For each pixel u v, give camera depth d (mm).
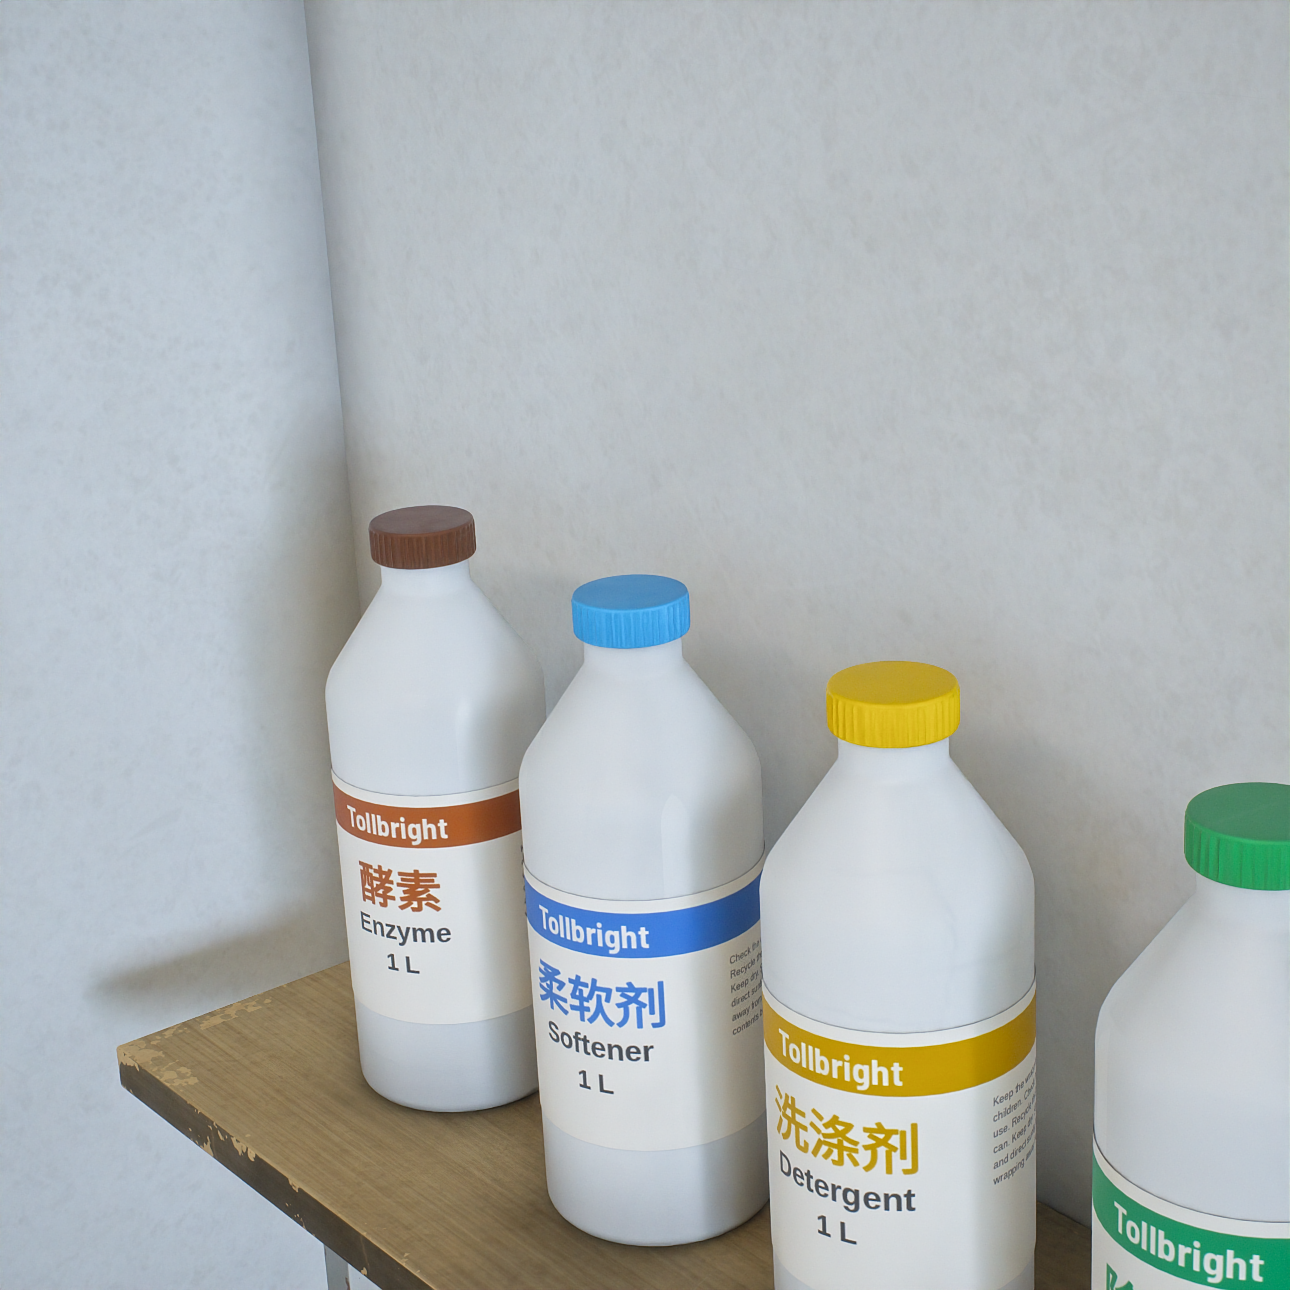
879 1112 760
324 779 1224
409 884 959
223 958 1211
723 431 955
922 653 896
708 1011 867
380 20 1073
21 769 1119
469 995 974
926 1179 766
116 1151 1198
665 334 969
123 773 1152
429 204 1078
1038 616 845
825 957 751
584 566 1052
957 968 746
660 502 998
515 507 1083
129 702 1146
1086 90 772
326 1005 1090
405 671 940
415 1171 955
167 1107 1034
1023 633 852
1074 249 792
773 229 904
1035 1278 868
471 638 947
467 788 947
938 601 882
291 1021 1077
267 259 1137
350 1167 961
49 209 1066
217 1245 1249
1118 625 816
